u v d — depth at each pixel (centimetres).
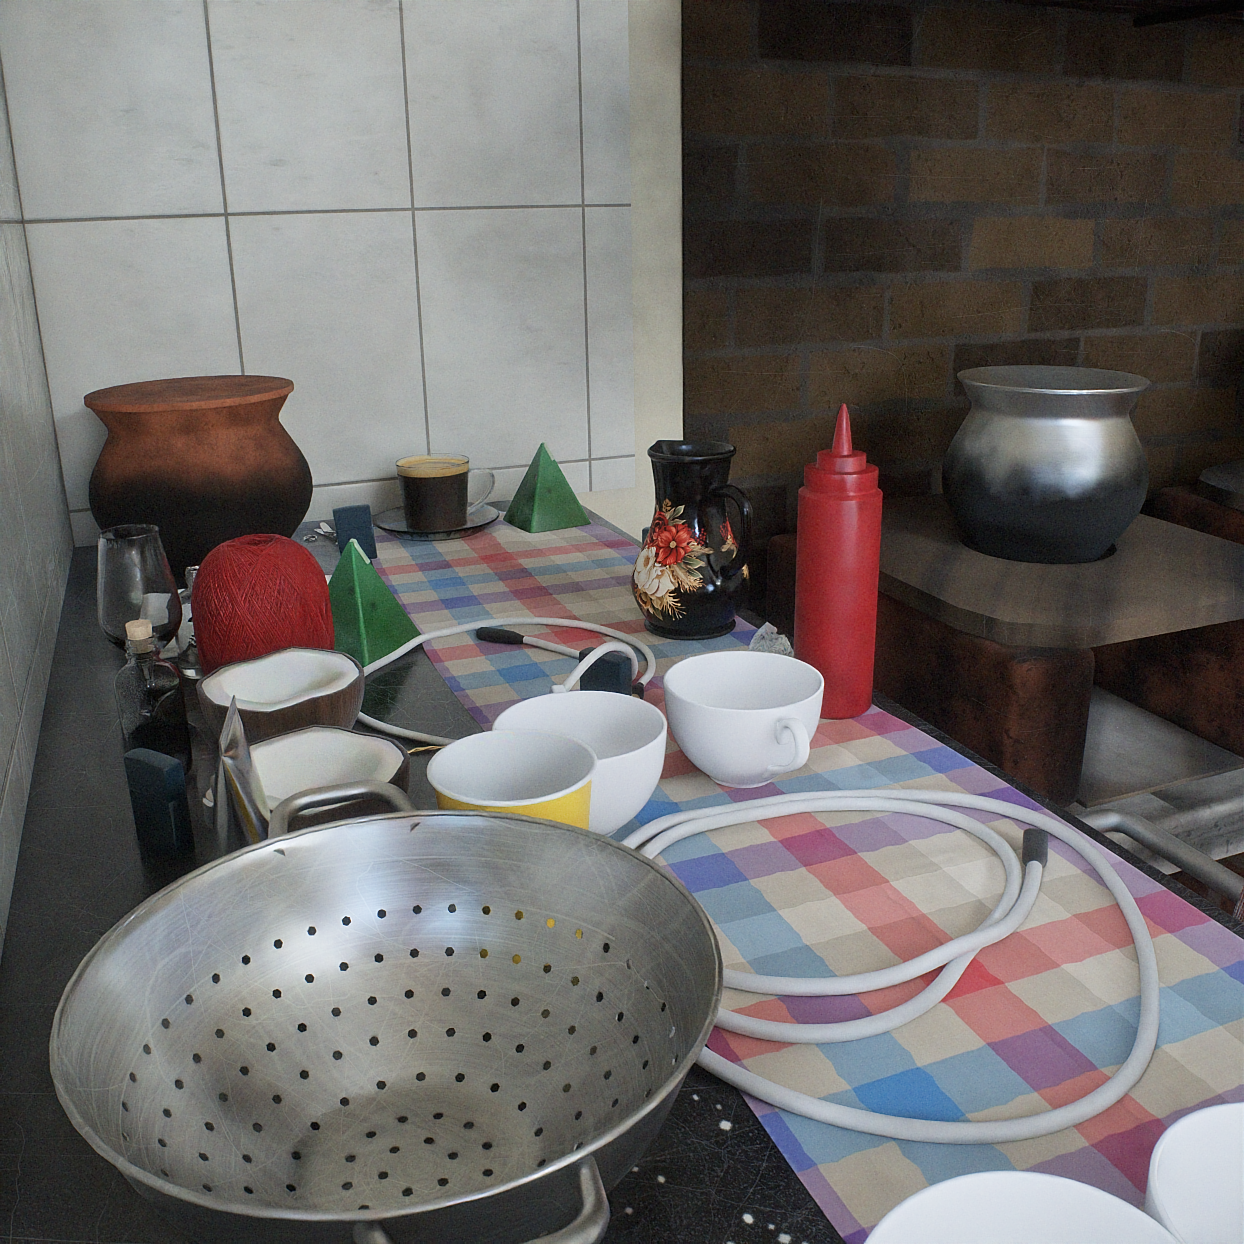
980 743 116.0
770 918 58.4
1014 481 124.6
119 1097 39.1
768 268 148.2
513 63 129.5
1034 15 151.4
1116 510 124.6
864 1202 41.1
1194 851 65.7
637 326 145.1
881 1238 32.6
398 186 128.9
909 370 160.3
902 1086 46.7
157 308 123.5
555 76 131.6
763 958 55.2
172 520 108.4
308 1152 43.7
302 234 126.7
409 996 53.0
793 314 151.4
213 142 120.7
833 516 75.9
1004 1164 42.6
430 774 53.4
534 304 138.5
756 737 67.3
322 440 134.1
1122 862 62.5
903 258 154.9
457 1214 31.0
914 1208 33.4
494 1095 46.6
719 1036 49.9
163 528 108.7
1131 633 113.4
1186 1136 35.9
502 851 50.4
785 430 156.0
